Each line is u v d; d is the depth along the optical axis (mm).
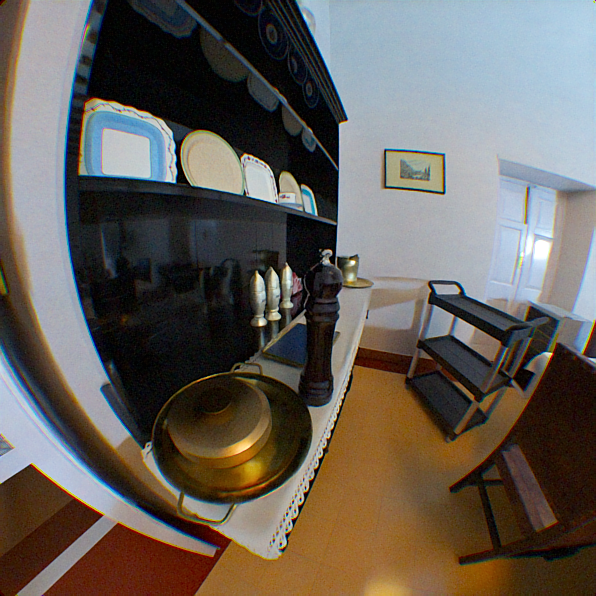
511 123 751
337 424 1180
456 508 494
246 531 117
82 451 325
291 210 592
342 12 840
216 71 255
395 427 1105
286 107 437
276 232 864
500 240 1334
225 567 342
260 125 541
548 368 331
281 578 327
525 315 1204
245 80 302
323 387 297
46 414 263
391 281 1666
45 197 148
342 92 1261
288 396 316
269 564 378
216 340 508
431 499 584
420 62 866
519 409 936
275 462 205
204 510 132
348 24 896
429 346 1227
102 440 261
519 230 1204
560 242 979
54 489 336
